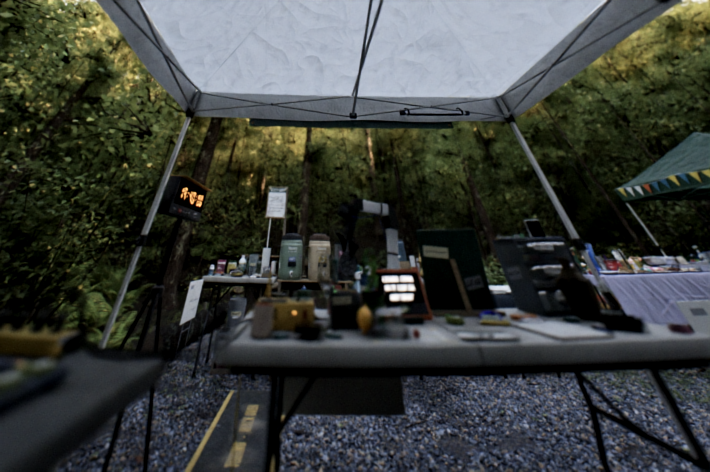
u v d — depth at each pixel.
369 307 1.001
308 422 1.761
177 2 1.628
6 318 0.664
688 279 2.856
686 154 5.199
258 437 1.576
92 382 0.501
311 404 1.060
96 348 0.658
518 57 1.987
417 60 2.213
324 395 1.078
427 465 1.393
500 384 2.272
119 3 1.257
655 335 0.805
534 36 1.813
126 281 1.363
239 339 0.802
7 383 0.413
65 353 0.630
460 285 1.215
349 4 2.078
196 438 1.562
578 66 1.627
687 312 1.407
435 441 1.576
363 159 16.549
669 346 0.761
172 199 1.744
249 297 4.276
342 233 1.352
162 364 0.633
